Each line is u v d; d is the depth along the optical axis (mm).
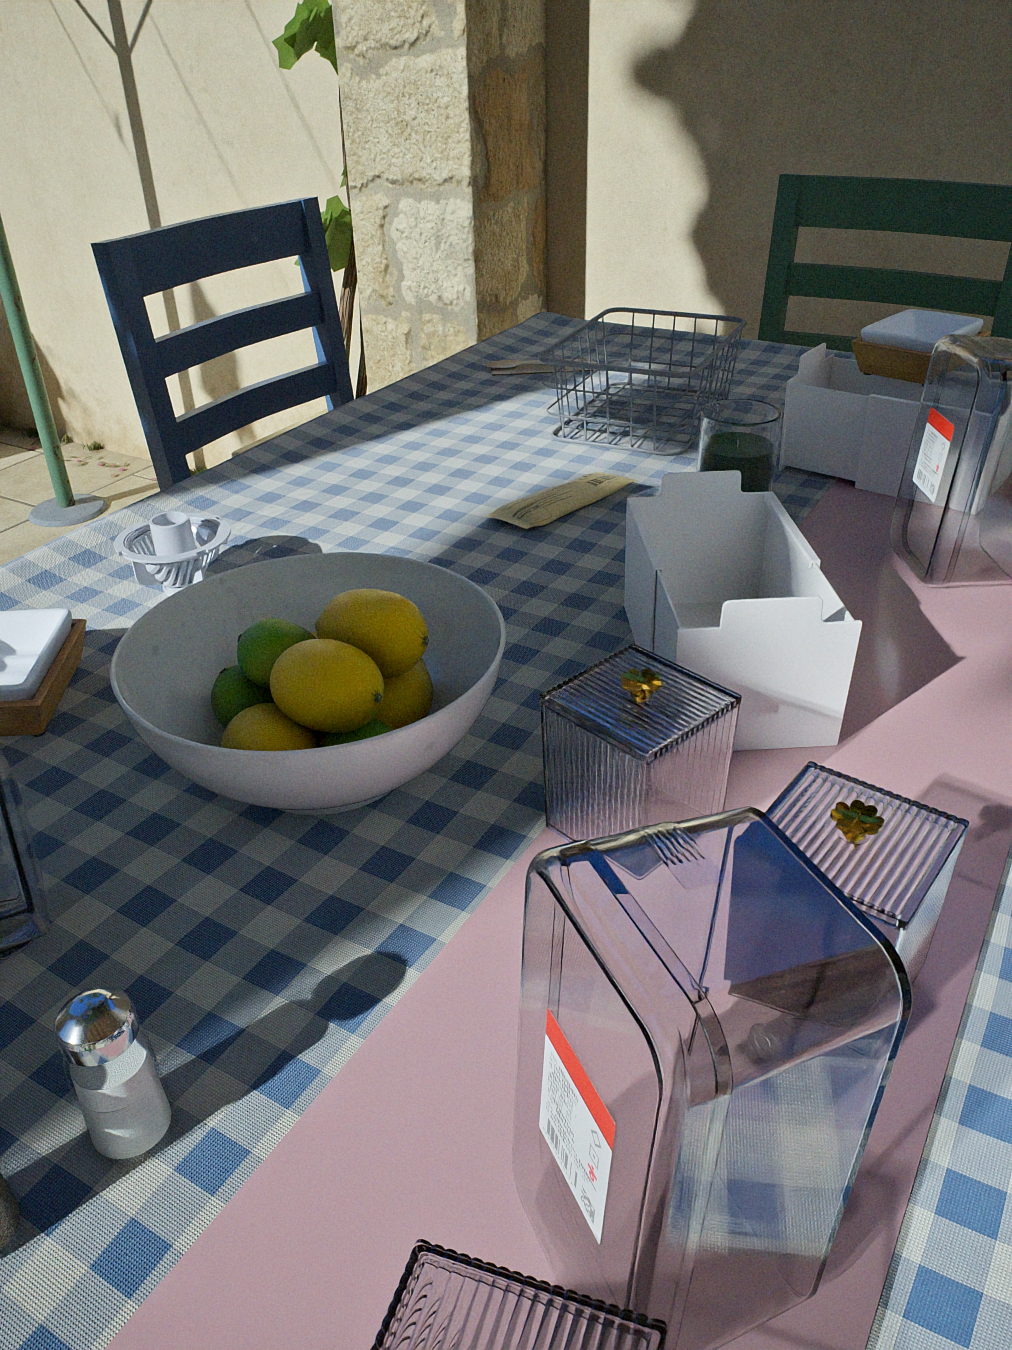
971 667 809
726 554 879
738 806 677
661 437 1253
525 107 2079
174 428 1478
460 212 2030
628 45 2009
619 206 2168
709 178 2050
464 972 566
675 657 681
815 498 1090
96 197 2916
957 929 583
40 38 2749
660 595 738
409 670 709
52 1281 433
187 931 598
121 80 2677
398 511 1088
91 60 2696
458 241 2062
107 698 804
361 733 651
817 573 742
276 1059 524
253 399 1614
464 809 683
